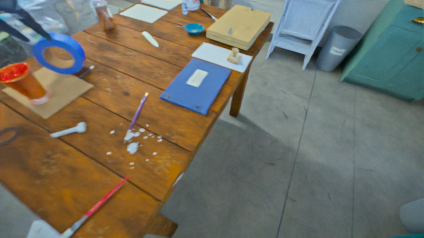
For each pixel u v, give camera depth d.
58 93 0.589
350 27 1.759
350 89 1.792
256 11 0.908
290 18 1.759
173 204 1.106
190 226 1.039
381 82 1.658
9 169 0.437
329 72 1.946
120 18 0.922
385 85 1.660
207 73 0.661
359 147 1.392
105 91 0.606
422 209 0.973
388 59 1.513
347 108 1.635
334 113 1.594
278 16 2.025
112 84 0.627
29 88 0.515
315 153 1.349
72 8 1.039
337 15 1.770
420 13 1.223
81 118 0.536
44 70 0.655
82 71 0.664
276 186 1.192
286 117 1.548
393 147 1.402
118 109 0.561
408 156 1.358
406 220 1.055
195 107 0.561
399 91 1.642
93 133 0.506
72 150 0.473
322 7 1.593
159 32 0.849
